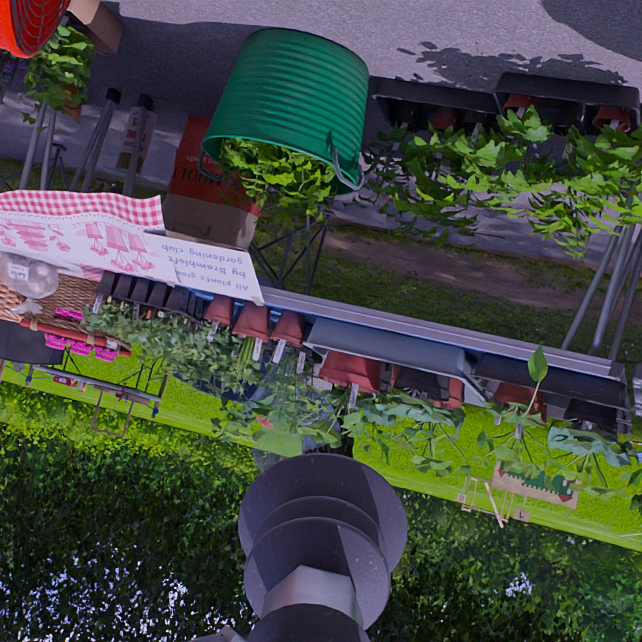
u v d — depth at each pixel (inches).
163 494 382.20
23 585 271.29
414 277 230.91
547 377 109.79
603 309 110.06
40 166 200.26
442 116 126.79
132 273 122.82
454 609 365.17
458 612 389.15
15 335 219.73
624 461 112.05
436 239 125.19
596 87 110.97
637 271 132.99
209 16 120.53
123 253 119.92
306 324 124.40
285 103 115.34
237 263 113.91
